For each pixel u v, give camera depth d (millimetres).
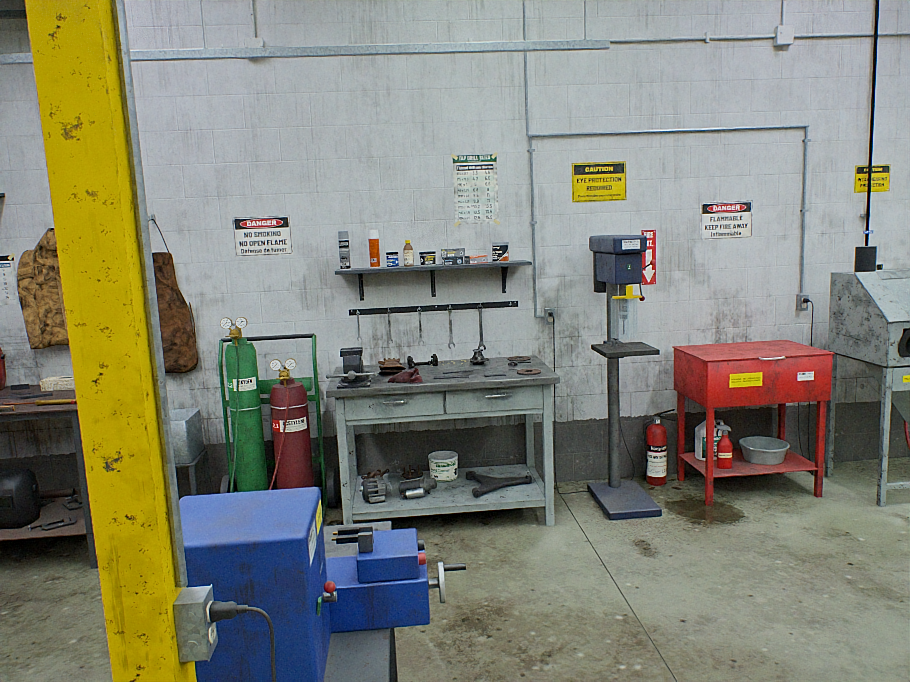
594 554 3771
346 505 4028
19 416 3713
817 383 4255
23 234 4317
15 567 3920
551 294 4647
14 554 4087
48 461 4534
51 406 3782
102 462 1098
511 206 4540
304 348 4564
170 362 4438
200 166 4344
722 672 2747
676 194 4618
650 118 4531
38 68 1007
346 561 1843
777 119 4601
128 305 1066
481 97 4423
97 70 1014
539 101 4457
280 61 4293
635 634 3025
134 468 1104
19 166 4257
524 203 4544
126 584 1131
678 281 4707
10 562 3985
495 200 4522
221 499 1604
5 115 4209
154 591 1136
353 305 4549
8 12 4100
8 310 4375
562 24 4399
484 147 4471
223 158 4349
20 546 4193
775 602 3226
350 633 1726
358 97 4362
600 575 3544
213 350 4517
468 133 4449
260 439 4268
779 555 3669
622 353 4083
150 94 4259
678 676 2735
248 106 4316
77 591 3617
